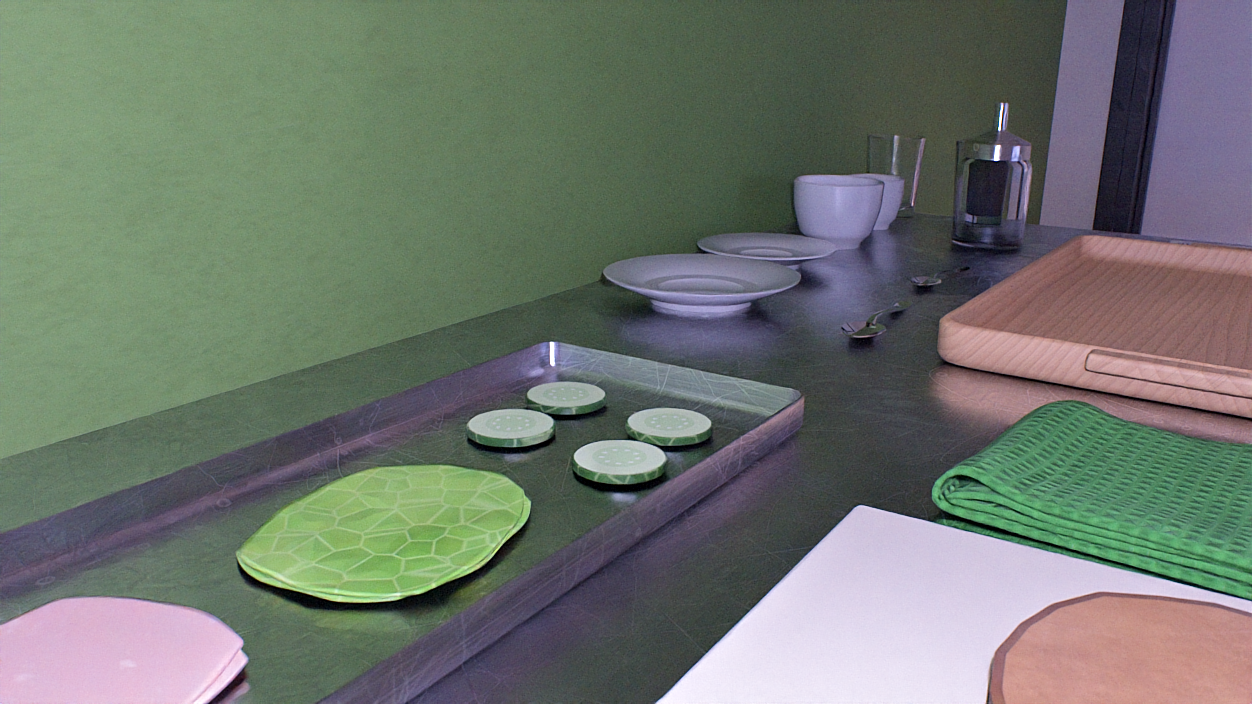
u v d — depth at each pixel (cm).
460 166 67.8
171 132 50.4
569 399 52.4
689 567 37.3
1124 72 204.1
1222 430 52.0
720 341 66.4
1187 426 52.5
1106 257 92.0
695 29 89.7
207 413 52.0
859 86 123.0
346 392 55.5
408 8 61.8
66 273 47.2
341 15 57.8
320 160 58.2
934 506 42.7
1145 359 54.7
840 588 33.2
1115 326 69.4
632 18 81.4
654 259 82.3
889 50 129.3
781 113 106.6
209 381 54.5
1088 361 55.7
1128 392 56.5
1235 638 28.6
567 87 76.0
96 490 42.9
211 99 51.9
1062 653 27.8
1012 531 40.3
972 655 29.6
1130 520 38.6
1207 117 208.0
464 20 65.9
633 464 44.3
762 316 72.9
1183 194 213.4
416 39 62.8
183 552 37.4
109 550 37.4
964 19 152.8
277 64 54.8
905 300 78.3
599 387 54.4
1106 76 206.4
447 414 51.7
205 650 30.3
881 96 129.6
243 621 33.0
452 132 66.7
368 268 62.6
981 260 94.0
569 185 78.1
